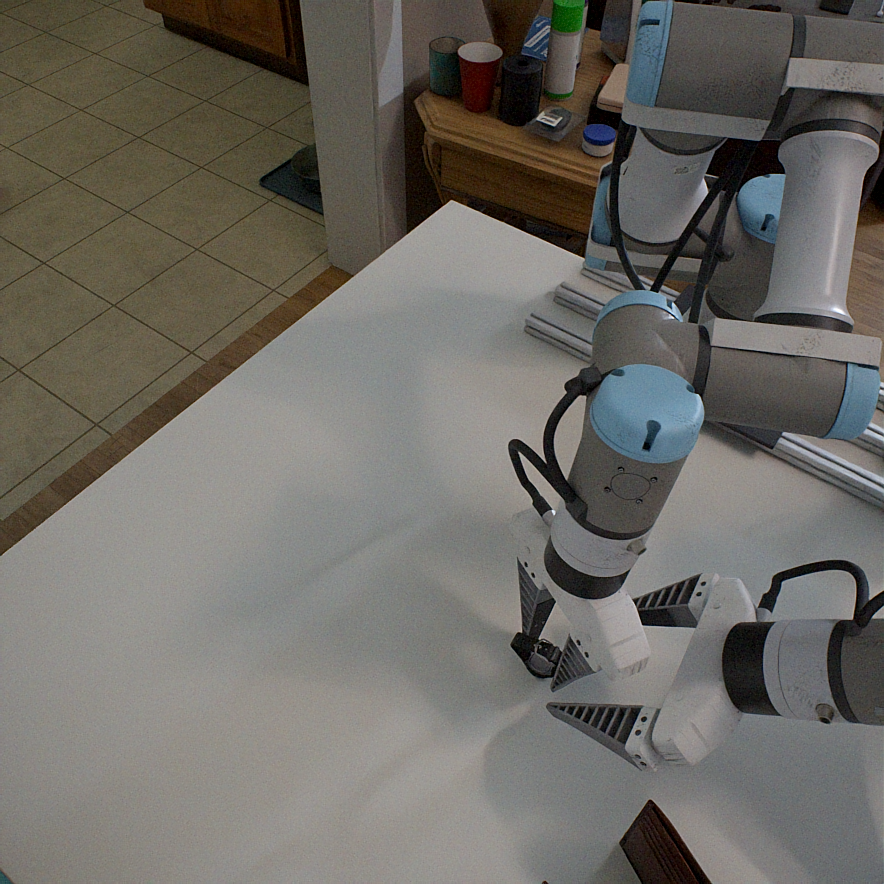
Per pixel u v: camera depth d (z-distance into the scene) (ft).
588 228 5.898
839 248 1.752
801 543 2.592
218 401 2.949
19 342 7.032
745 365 1.731
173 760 2.144
